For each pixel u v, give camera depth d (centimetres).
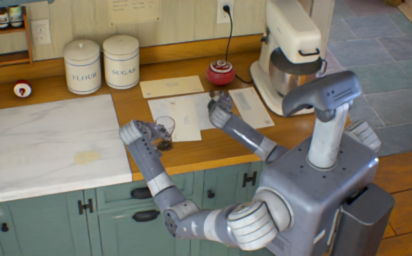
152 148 189.7
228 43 262.0
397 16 487.2
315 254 163.0
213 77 252.5
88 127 236.1
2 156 222.4
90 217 233.4
